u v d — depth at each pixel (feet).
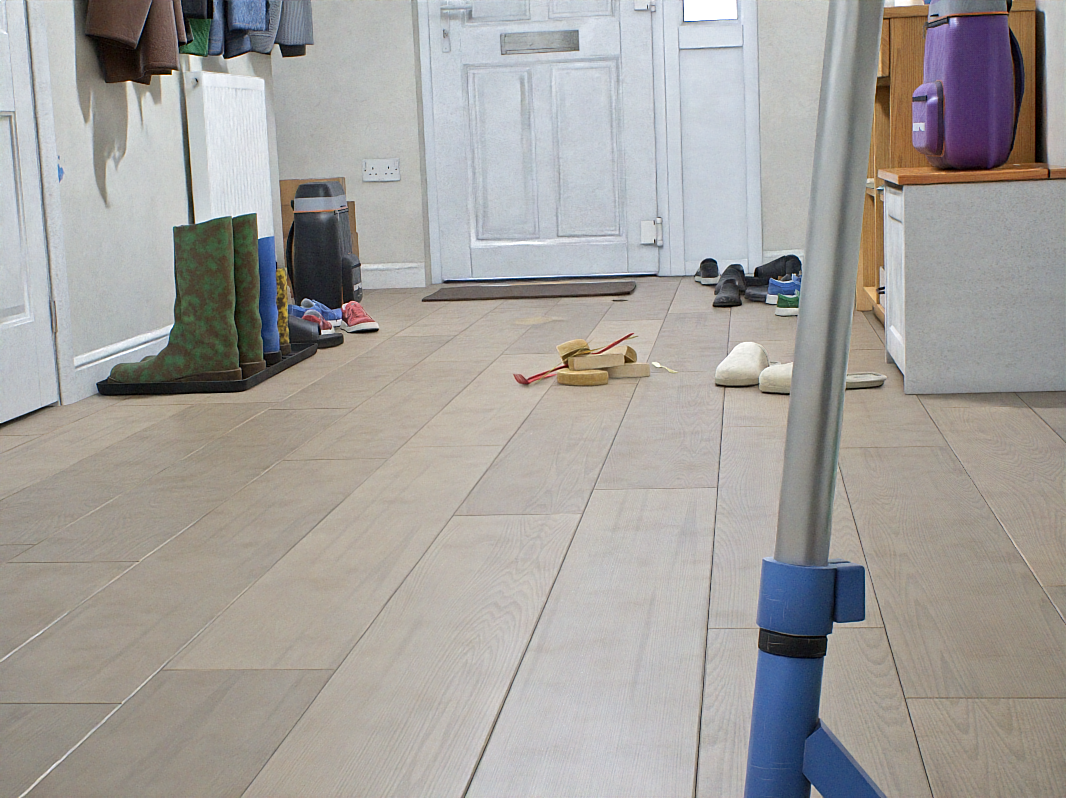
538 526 7.797
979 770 4.642
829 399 3.218
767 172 20.431
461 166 21.211
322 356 14.527
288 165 21.156
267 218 16.889
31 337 11.834
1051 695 5.218
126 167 13.712
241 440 10.471
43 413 11.942
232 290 12.662
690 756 4.840
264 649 6.058
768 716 3.240
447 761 4.882
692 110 20.875
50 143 12.088
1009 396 10.878
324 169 21.107
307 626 6.326
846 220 3.206
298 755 4.982
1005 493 8.064
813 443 3.220
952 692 5.285
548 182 21.162
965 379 11.067
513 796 4.602
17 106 11.686
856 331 14.661
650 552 7.221
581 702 5.343
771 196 20.471
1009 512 7.670
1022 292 10.933
